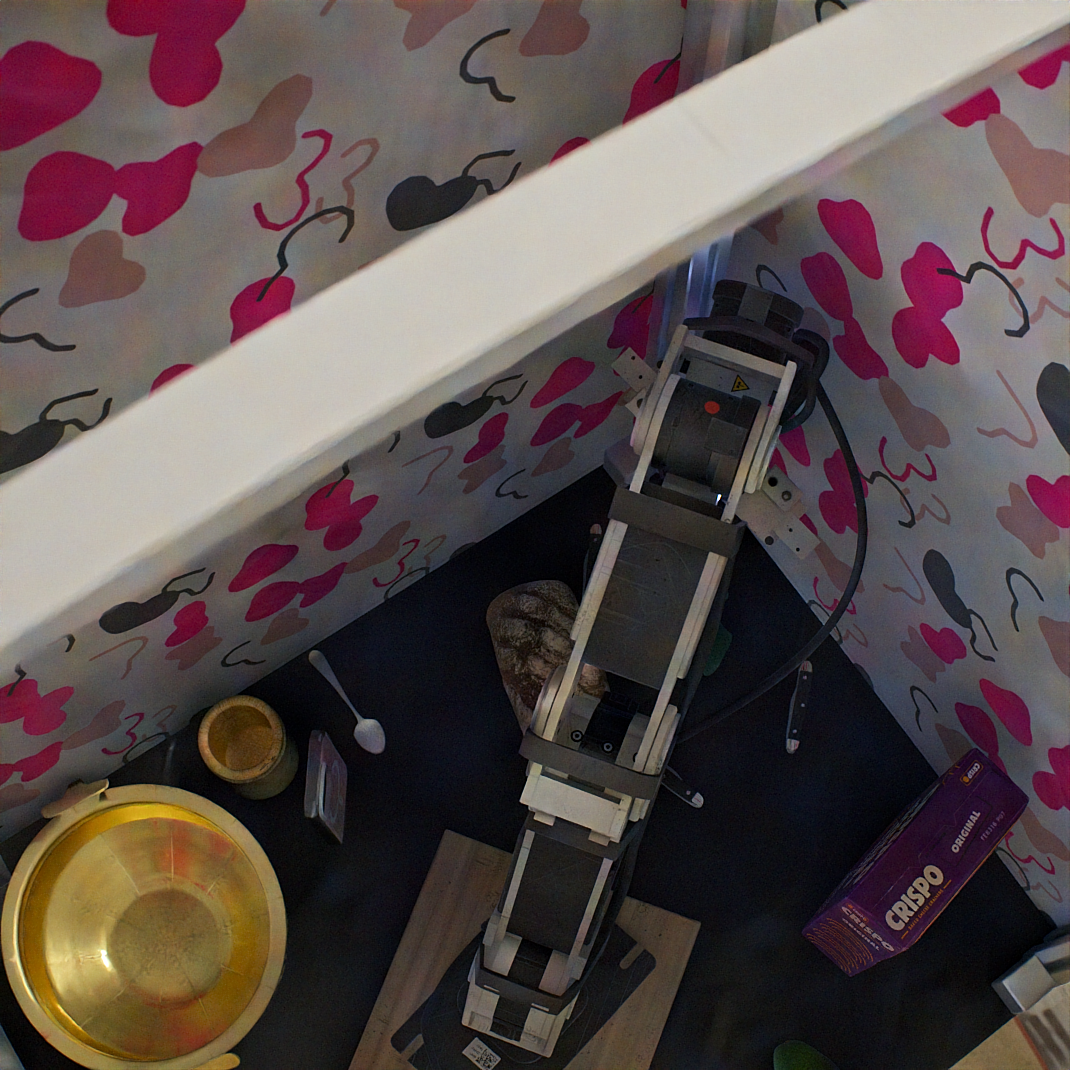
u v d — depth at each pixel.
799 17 0.808
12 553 0.316
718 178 0.353
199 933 1.229
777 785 1.280
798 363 1.001
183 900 1.240
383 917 1.238
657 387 0.848
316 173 0.764
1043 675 0.992
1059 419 0.804
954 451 0.938
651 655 0.845
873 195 0.851
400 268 0.343
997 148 0.715
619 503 0.846
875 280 0.907
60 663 1.049
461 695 1.316
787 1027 1.196
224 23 0.627
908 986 1.207
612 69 0.850
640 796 0.841
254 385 0.331
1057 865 1.142
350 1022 1.202
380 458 1.100
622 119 0.905
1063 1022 1.910
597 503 1.388
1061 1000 1.923
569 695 0.862
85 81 0.603
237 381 0.332
